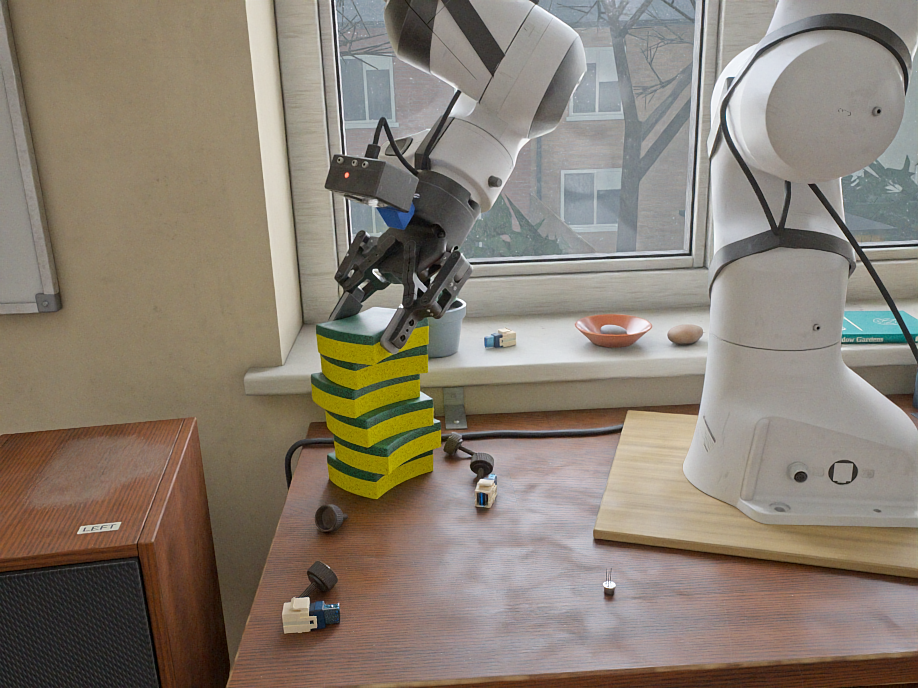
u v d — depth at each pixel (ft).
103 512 2.191
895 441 2.260
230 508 3.377
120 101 2.888
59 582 2.009
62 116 2.893
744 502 2.337
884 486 2.293
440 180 2.507
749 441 2.310
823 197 2.156
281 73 3.444
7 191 2.922
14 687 2.070
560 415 3.153
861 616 1.928
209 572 2.829
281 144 3.415
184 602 2.362
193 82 2.881
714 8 3.497
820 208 2.308
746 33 3.484
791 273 2.192
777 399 2.290
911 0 1.949
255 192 3.003
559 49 2.292
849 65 1.827
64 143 2.920
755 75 2.009
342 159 2.352
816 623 1.909
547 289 3.775
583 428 3.027
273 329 3.160
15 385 3.177
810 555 2.126
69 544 2.039
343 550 2.277
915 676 1.817
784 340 2.248
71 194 2.974
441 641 1.890
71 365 3.164
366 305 3.756
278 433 3.289
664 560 2.179
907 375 3.347
